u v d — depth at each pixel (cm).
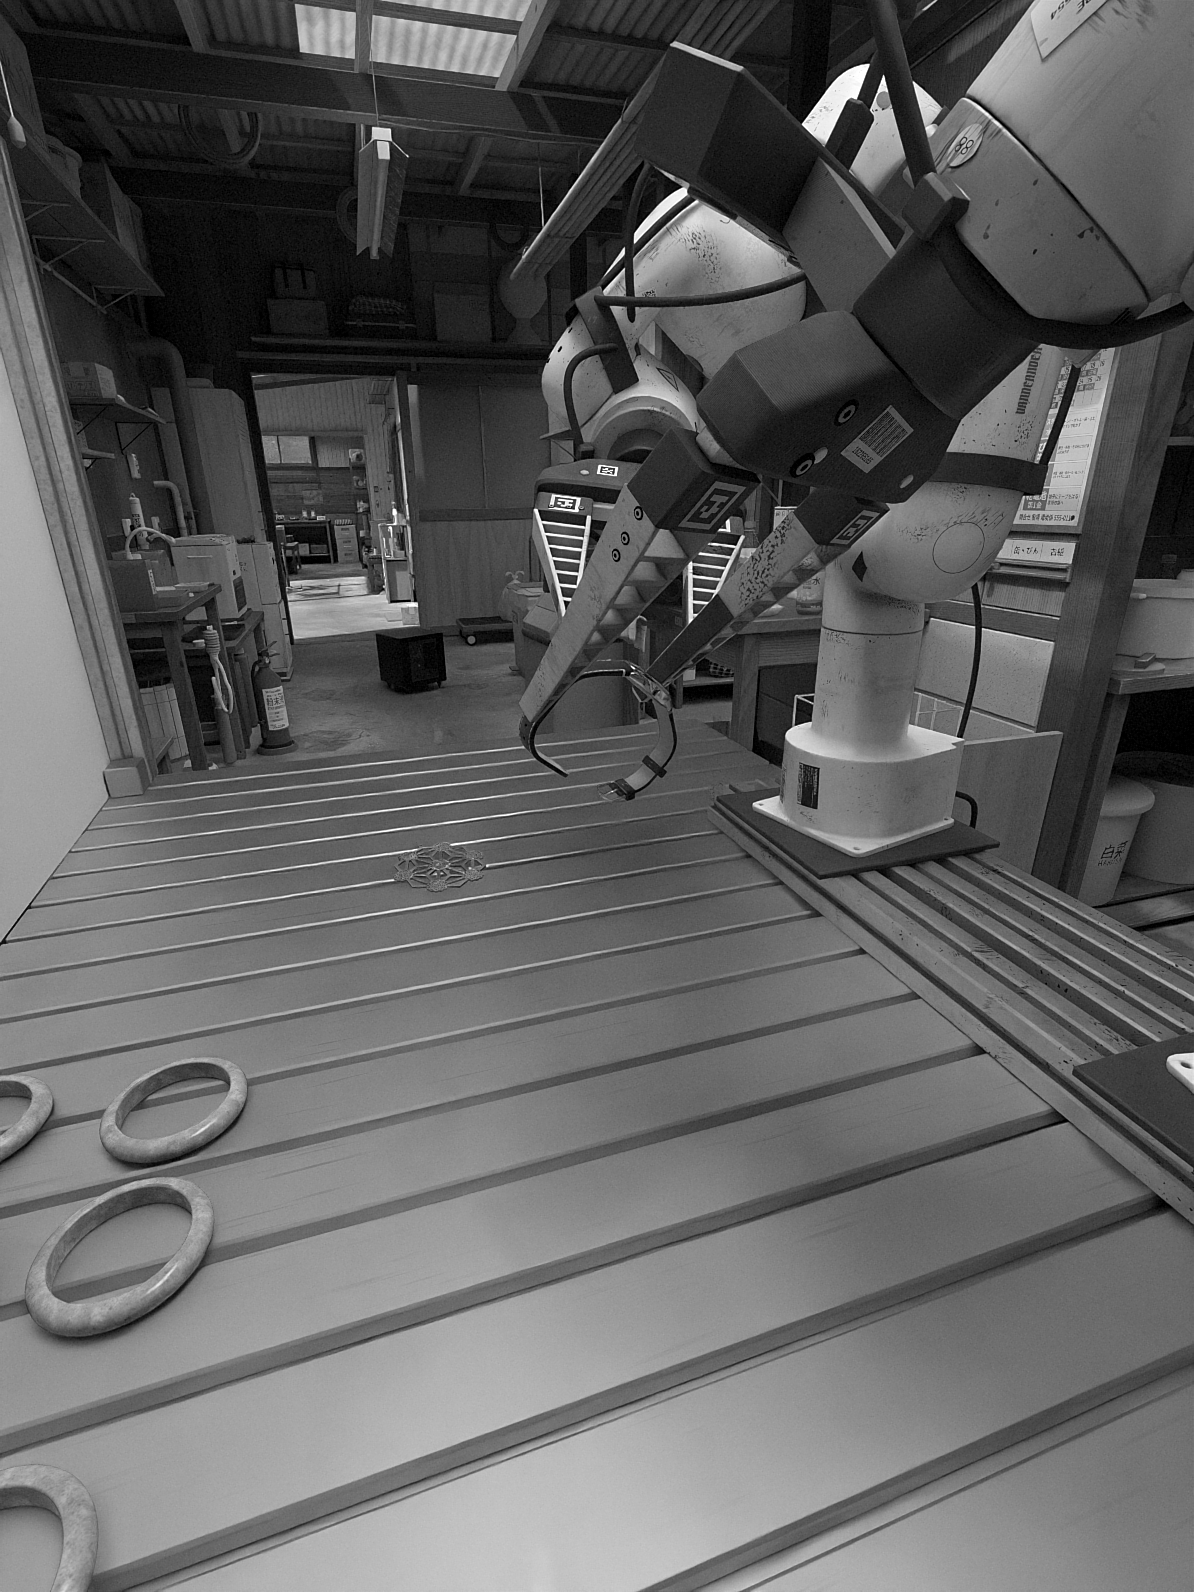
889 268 22.4
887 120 47.2
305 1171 39.1
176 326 532.5
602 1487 26.4
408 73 331.7
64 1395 29.4
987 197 18.9
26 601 73.5
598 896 65.6
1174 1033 41.9
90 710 87.2
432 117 321.4
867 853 61.6
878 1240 35.0
